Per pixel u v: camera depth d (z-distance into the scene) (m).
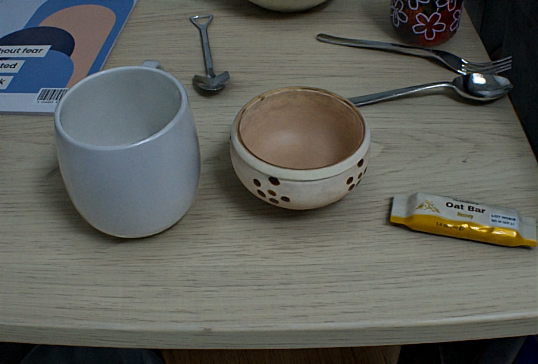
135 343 0.411
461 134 0.534
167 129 0.393
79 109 0.443
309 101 0.490
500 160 0.511
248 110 0.469
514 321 0.405
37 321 0.399
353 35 0.645
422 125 0.542
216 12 0.678
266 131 0.497
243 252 0.443
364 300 0.414
